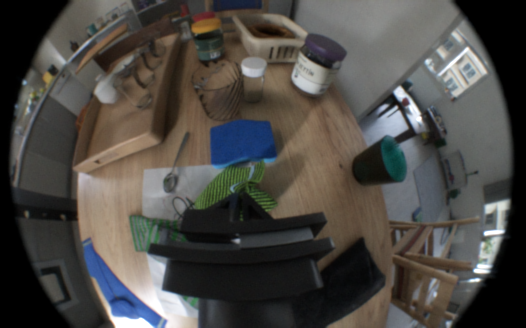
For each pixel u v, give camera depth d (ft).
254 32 0.868
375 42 1.768
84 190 0.528
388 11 0.921
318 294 0.529
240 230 0.219
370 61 2.208
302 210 0.686
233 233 0.217
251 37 0.723
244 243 0.206
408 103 2.006
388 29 1.246
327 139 0.824
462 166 2.562
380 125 4.228
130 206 0.585
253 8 1.754
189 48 1.034
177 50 0.957
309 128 0.833
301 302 0.510
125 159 0.659
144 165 0.667
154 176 0.657
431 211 3.389
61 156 1.688
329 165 0.773
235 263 0.171
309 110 0.877
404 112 2.149
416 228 1.689
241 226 0.225
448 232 3.094
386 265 0.596
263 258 0.179
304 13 3.351
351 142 0.841
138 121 0.725
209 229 0.215
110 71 0.780
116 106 0.749
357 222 0.686
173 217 0.610
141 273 0.468
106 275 0.371
